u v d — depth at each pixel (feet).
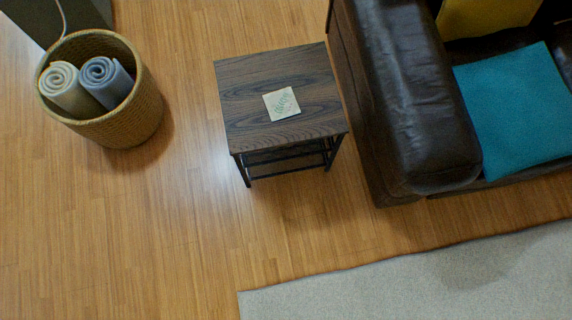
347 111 5.541
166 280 5.081
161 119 5.672
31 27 5.505
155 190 5.427
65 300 5.000
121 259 5.154
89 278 5.081
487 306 4.997
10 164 5.521
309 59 4.134
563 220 5.310
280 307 4.969
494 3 3.785
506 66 4.121
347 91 5.308
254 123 3.919
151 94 5.031
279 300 4.989
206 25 6.207
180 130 5.687
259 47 6.097
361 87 4.556
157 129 5.689
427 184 3.366
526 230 5.268
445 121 3.377
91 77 4.305
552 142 3.888
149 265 5.134
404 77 3.489
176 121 5.728
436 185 3.365
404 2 3.721
